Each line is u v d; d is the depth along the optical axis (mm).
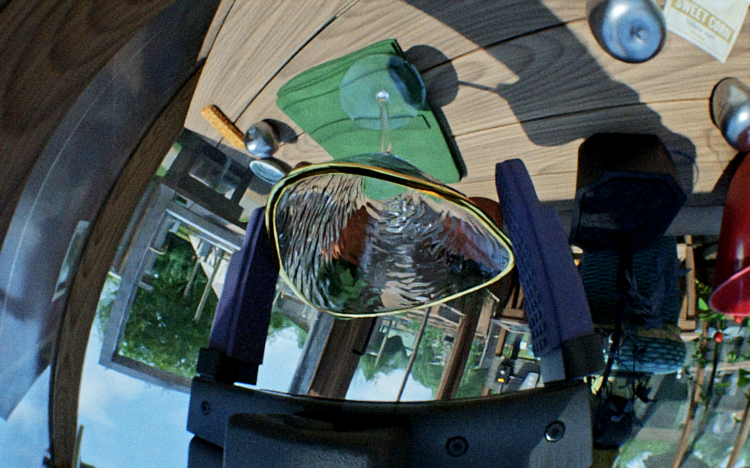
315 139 399
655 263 103
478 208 84
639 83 140
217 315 95
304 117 361
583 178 218
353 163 73
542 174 320
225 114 433
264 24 235
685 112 124
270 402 58
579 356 50
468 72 229
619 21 81
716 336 537
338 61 263
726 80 61
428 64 237
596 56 147
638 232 214
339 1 194
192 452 52
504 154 315
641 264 387
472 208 84
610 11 81
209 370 78
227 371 83
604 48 107
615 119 188
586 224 264
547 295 64
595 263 484
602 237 271
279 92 339
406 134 326
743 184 83
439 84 256
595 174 201
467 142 323
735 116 59
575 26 135
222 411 59
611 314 404
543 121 242
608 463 192
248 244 112
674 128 147
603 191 205
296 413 55
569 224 389
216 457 50
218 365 80
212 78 342
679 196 148
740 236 82
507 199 90
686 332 683
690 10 52
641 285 371
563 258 67
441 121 307
